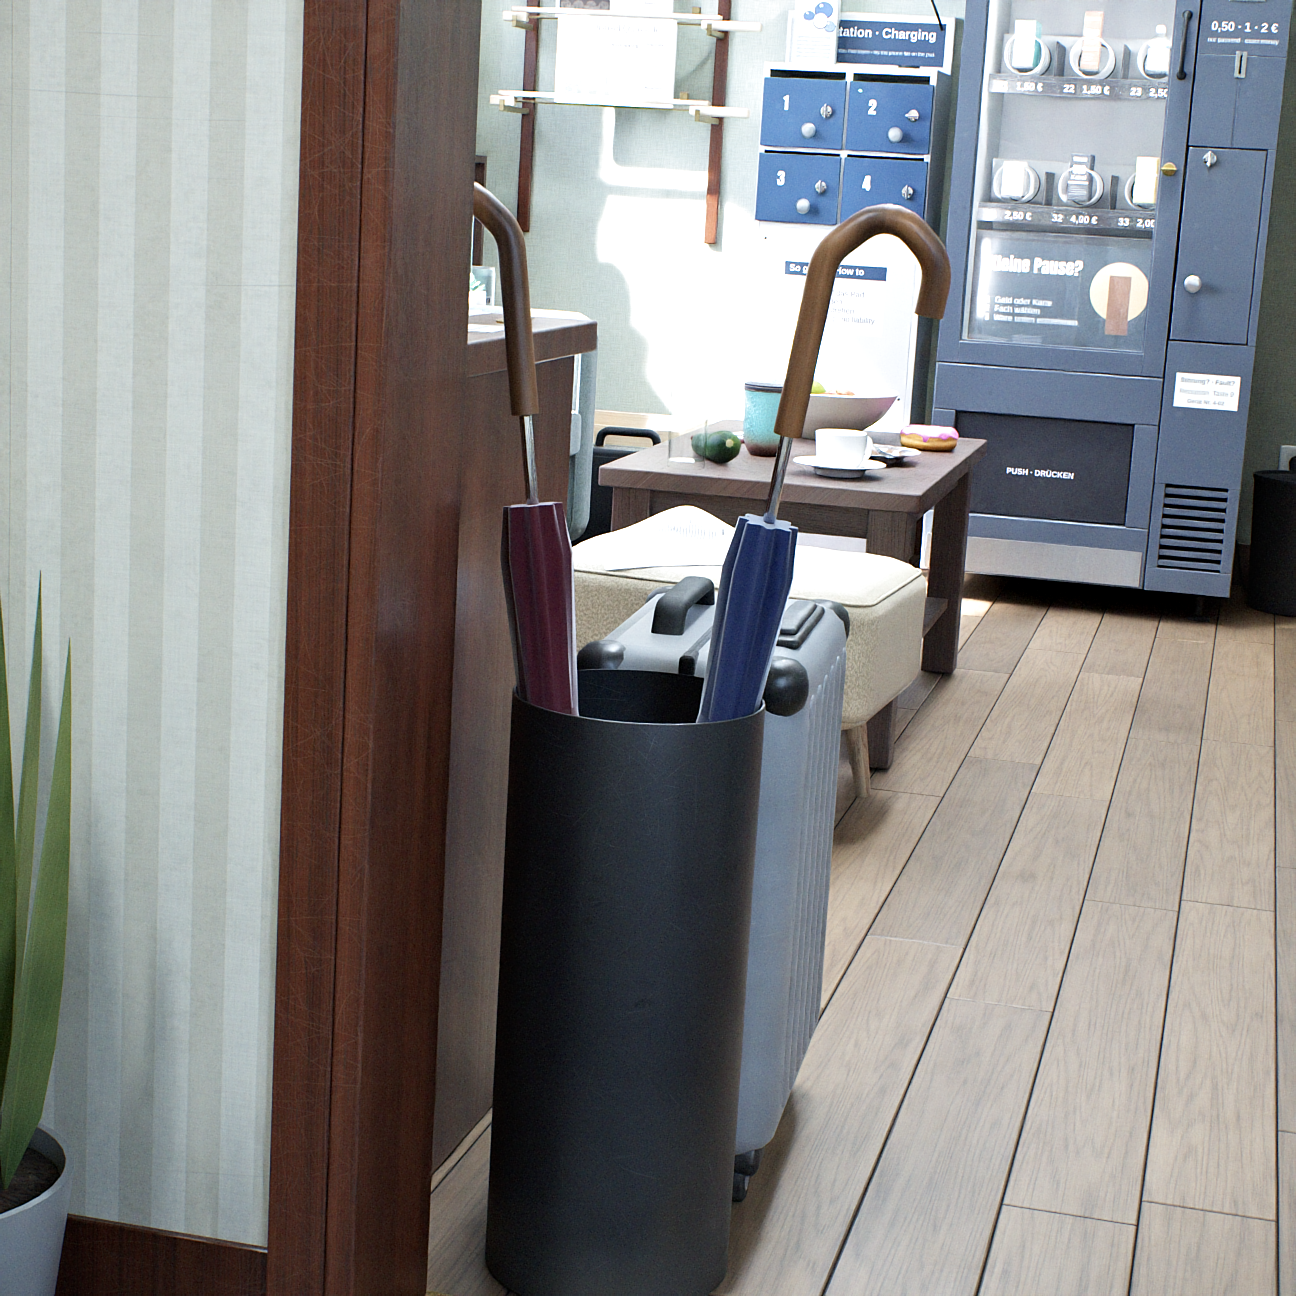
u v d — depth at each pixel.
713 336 5.999
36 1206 1.591
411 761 1.756
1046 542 5.225
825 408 4.234
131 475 1.693
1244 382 5.066
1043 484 5.217
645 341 6.044
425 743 1.783
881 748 3.727
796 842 2.073
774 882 2.058
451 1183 2.144
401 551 1.689
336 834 1.690
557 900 1.859
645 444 5.646
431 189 1.672
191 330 1.663
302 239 1.619
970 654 4.728
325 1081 1.725
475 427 2.055
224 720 1.708
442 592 1.786
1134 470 5.153
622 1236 1.896
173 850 1.736
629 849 1.835
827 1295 1.971
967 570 5.277
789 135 5.583
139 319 1.671
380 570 1.651
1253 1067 2.551
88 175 1.662
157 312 1.667
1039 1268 2.044
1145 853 3.361
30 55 1.657
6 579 1.731
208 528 1.685
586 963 1.857
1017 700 4.325
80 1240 1.804
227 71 1.624
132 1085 1.777
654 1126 1.883
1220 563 5.463
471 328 2.132
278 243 1.636
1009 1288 2.004
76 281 1.677
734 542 1.875
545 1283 1.916
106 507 1.702
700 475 3.704
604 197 6.006
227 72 1.624
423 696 1.768
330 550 1.653
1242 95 4.968
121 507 1.699
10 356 1.700
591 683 2.004
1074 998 2.736
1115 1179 2.239
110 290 1.672
